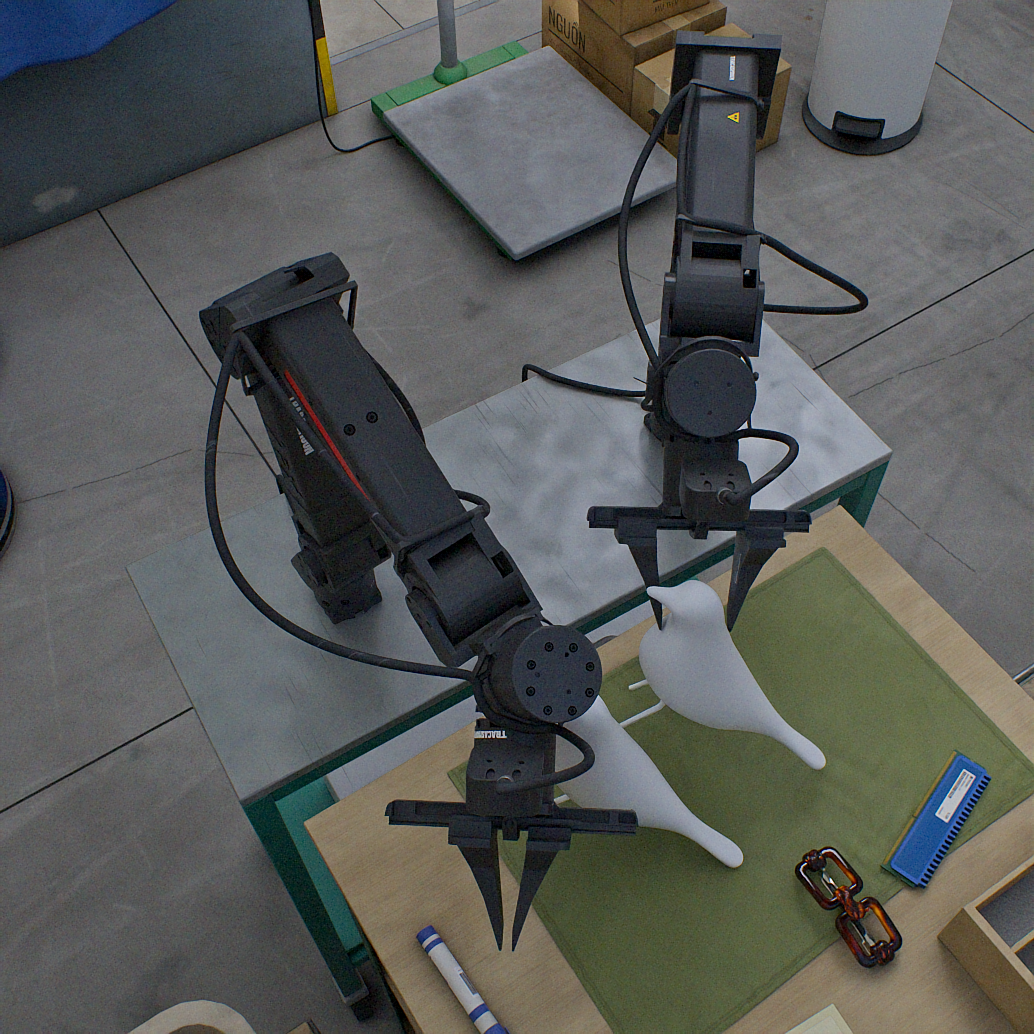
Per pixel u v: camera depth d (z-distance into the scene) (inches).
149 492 88.82
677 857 40.61
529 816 29.52
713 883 40.10
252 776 42.92
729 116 38.00
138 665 80.71
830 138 109.70
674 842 40.91
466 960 38.87
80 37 87.68
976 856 40.52
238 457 90.54
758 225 103.94
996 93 113.63
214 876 72.54
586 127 105.60
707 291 35.34
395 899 40.01
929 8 99.15
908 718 43.35
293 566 44.89
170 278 101.42
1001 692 43.93
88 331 98.11
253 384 37.12
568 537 48.48
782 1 122.58
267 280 35.06
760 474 50.10
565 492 49.74
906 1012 37.76
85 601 83.61
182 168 108.44
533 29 120.54
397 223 104.80
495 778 29.34
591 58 110.89
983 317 97.42
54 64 95.24
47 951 70.19
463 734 43.33
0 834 74.23
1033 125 110.91
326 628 46.28
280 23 103.75
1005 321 97.13
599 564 47.73
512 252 97.09
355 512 41.33
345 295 99.96
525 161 103.16
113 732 77.98
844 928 38.34
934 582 83.39
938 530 85.82
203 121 106.27
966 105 112.70
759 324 35.87
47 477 89.76
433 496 32.71
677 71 40.15
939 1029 37.46
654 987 38.25
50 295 100.50
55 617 82.92
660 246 102.66
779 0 122.68
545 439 51.33
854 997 38.04
